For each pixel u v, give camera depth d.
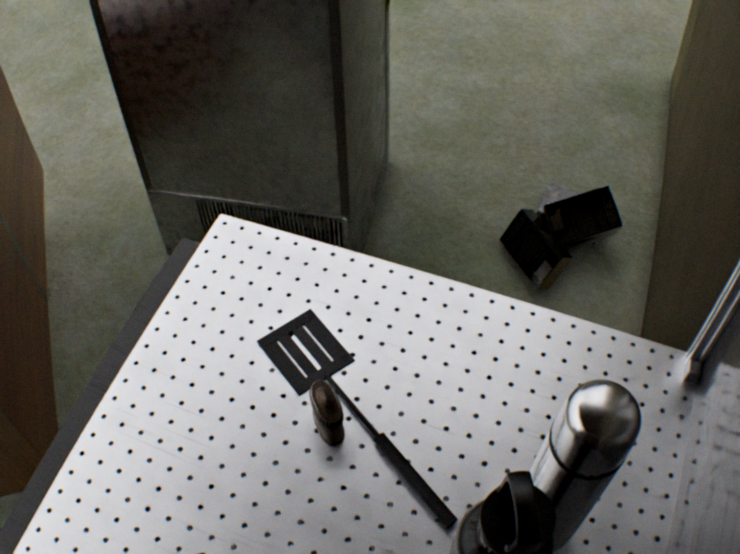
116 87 1.424
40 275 1.611
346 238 1.643
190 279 0.906
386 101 1.825
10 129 1.594
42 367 1.440
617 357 0.812
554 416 0.774
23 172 1.650
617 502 0.710
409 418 0.783
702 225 1.239
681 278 1.330
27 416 1.250
